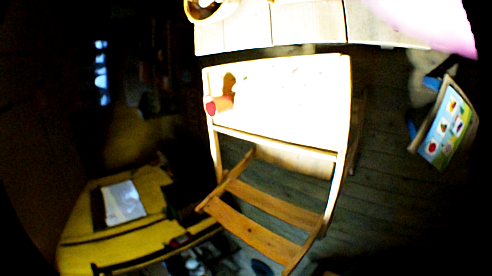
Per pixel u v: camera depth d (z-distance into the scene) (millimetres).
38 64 1203
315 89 377
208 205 668
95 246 1060
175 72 1872
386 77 719
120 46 2701
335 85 338
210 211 636
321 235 371
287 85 435
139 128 3196
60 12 1534
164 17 2446
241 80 539
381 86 754
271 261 1763
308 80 387
